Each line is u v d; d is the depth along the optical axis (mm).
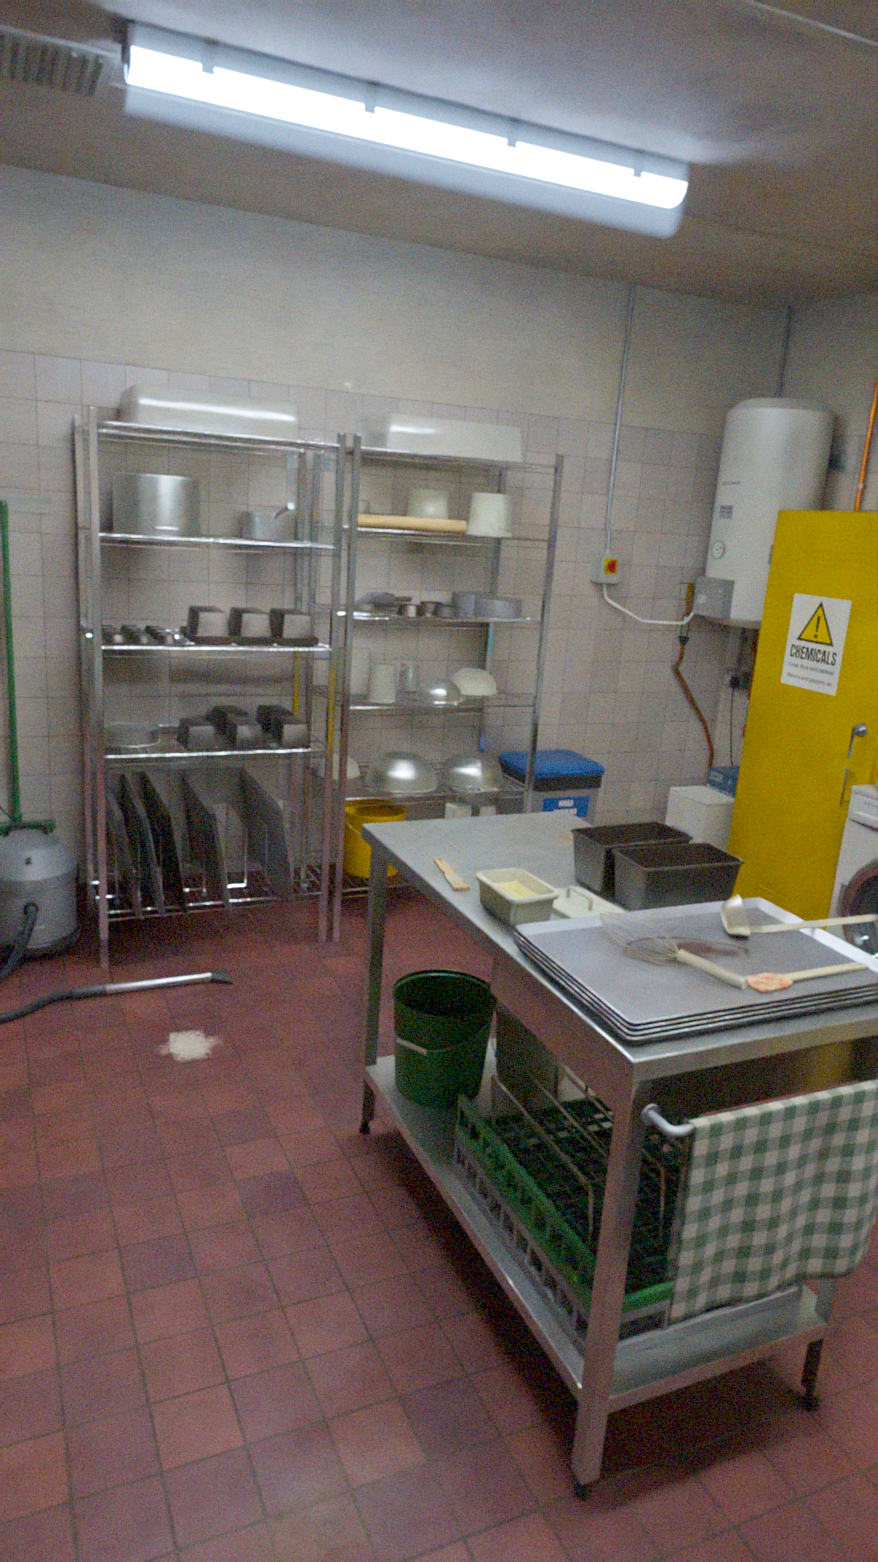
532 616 4650
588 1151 2284
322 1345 2131
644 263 4059
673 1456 1936
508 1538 1760
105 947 3714
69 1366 2040
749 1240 1689
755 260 3906
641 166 2871
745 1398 2077
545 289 4264
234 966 3823
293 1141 2801
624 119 2646
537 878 2126
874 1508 1864
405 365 4109
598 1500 1839
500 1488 1848
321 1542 1731
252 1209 2522
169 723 4104
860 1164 1748
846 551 3822
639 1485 1873
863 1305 2352
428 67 2420
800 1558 1764
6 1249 2337
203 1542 1718
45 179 3450
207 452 3889
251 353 3859
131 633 3640
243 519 3845
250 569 4072
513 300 4220
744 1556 1760
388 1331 2179
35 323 3547
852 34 2125
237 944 4014
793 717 4114
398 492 4237
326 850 3973
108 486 3779
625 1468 1905
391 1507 1799
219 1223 2466
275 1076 3111
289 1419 1956
